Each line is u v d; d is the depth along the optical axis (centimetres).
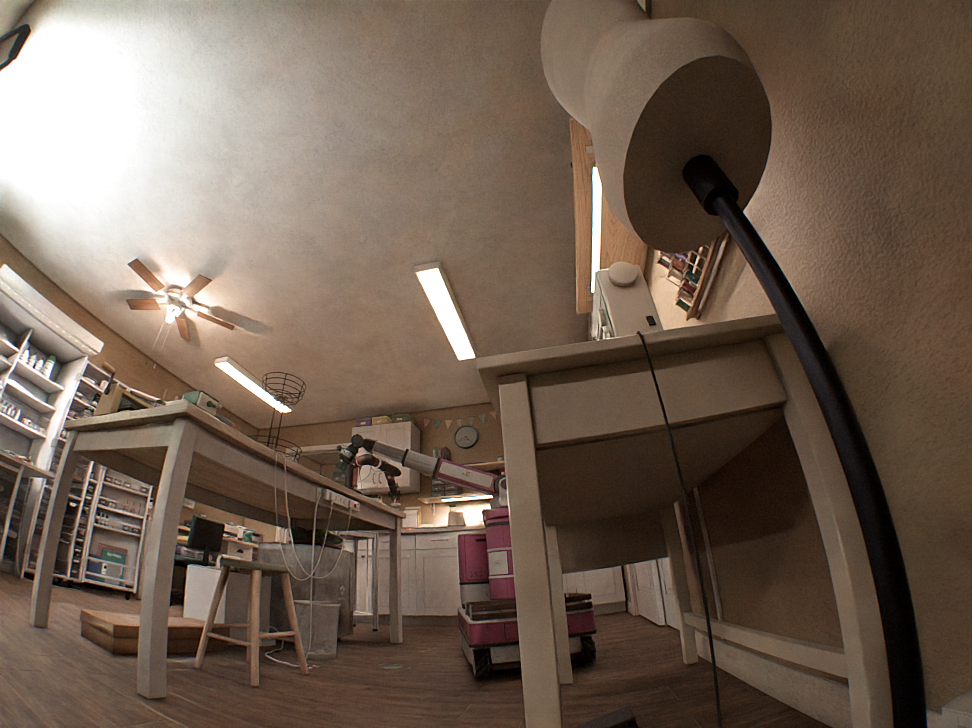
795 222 52.4
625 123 35.8
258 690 87.5
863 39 25.6
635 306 76.3
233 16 114.2
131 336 298.6
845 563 36.0
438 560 325.0
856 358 43.2
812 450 45.0
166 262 231.9
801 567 57.4
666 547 132.2
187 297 260.6
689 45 28.2
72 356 215.3
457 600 303.6
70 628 83.4
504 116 180.6
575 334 356.9
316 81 151.9
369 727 72.3
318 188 206.1
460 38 143.7
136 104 133.1
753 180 39.8
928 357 29.6
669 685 87.3
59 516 94.0
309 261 254.8
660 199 42.9
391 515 245.3
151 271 236.0
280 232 229.4
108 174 160.8
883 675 26.2
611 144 39.5
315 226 229.8
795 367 51.7
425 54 148.9
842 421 21.6
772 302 28.9
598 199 116.6
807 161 45.0
